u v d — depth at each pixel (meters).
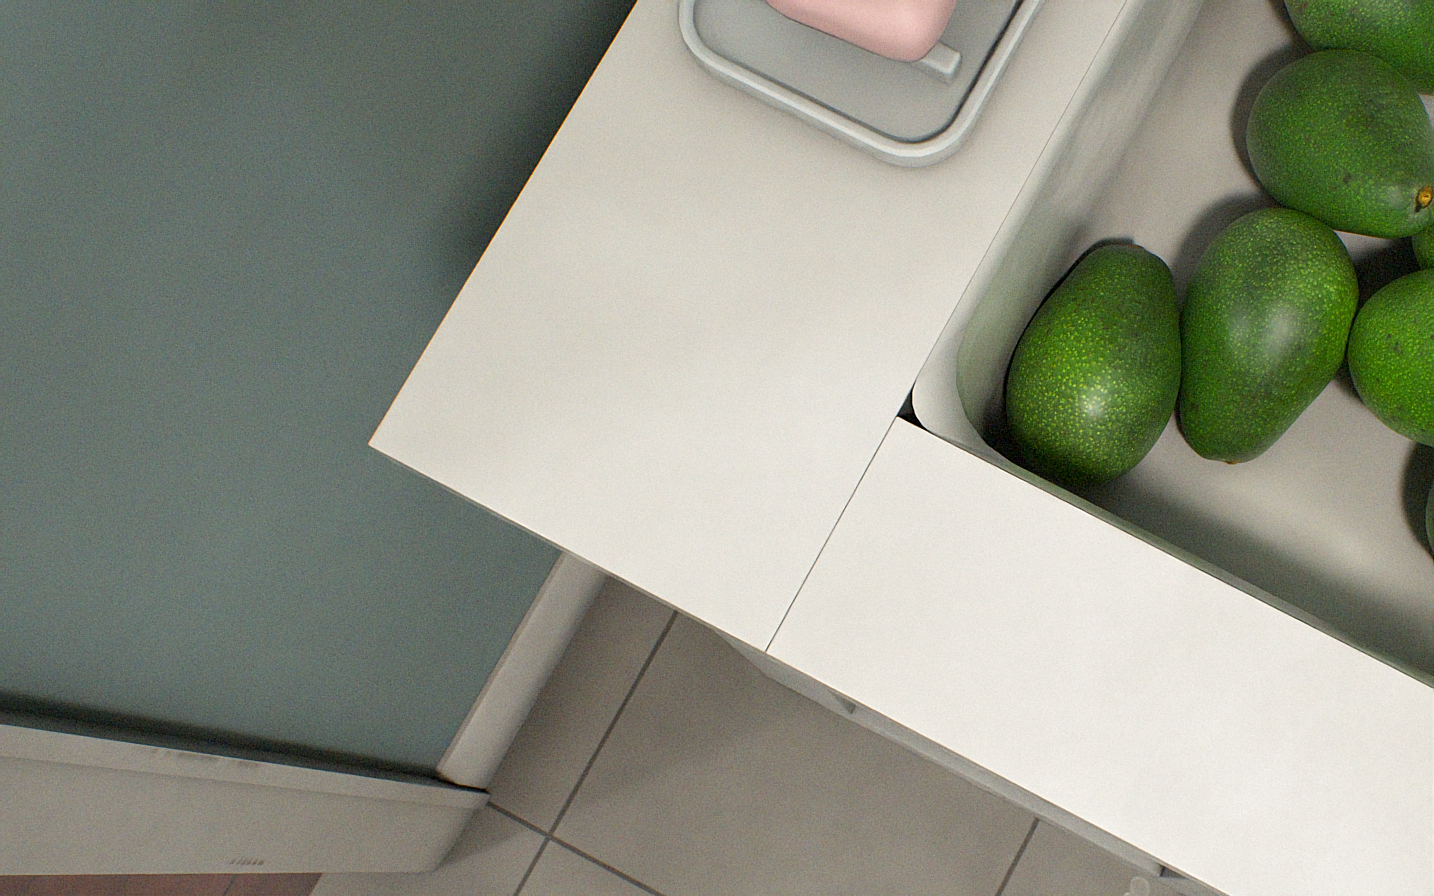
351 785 1.012
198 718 0.835
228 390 0.718
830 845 1.279
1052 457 0.581
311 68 0.663
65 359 0.610
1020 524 0.486
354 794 1.024
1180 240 0.635
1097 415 0.571
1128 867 1.277
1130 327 0.575
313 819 0.997
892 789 1.287
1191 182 0.638
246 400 0.735
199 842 0.873
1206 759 0.475
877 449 0.490
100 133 0.570
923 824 1.282
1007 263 0.515
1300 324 0.575
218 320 0.687
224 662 0.832
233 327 0.699
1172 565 0.484
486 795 1.275
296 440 0.792
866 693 0.478
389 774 1.096
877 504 0.487
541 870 1.276
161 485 0.706
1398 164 0.567
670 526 0.486
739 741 1.292
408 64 0.726
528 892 1.273
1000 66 0.498
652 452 0.490
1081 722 0.477
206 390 0.703
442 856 1.271
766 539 0.485
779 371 0.494
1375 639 0.609
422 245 0.814
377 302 0.800
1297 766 0.475
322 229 0.726
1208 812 0.473
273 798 0.930
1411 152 0.569
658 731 1.294
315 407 0.794
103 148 0.575
